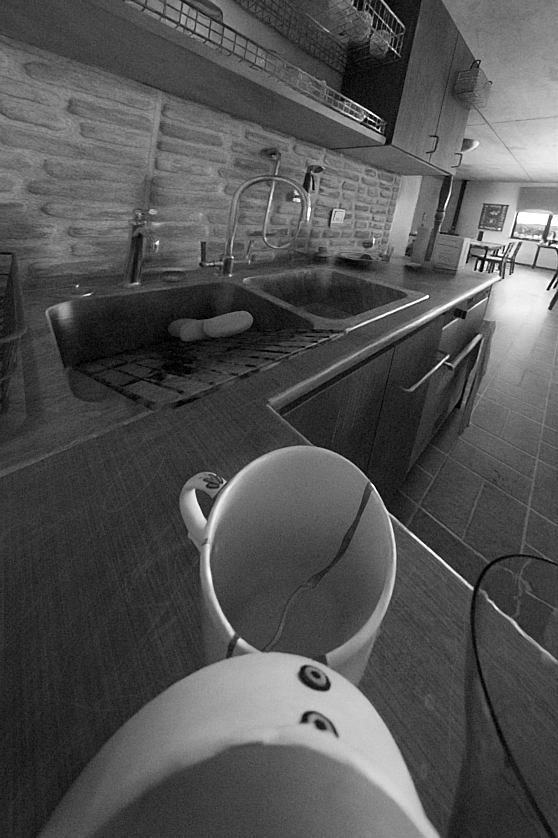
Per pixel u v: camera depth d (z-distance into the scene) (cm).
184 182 77.9
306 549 17.3
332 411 46.8
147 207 73.0
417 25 93.3
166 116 71.6
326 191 121.0
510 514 90.0
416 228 792.5
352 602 14.9
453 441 117.4
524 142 392.2
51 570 16.4
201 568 11.4
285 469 17.5
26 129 54.8
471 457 110.3
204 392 27.2
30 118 54.6
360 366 51.4
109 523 19.0
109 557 17.3
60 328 51.6
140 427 26.9
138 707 12.4
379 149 106.2
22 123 54.4
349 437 53.6
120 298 58.9
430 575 18.1
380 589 12.4
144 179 71.1
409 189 212.6
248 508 16.1
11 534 17.9
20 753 11.1
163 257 78.1
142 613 15.2
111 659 13.6
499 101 272.9
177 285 68.2
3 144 53.1
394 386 62.8
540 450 117.7
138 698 12.6
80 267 65.2
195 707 5.8
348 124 81.8
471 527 84.9
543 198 695.2
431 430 106.0
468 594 17.4
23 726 11.7
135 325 61.6
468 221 806.3
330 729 5.5
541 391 161.3
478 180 773.2
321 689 6.2
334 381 46.1
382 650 14.8
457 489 96.5
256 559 16.5
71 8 39.9
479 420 131.7
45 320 44.6
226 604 14.7
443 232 793.1
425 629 15.7
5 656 13.3
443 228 851.0
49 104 56.3
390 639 15.2
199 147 79.1
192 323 58.6
